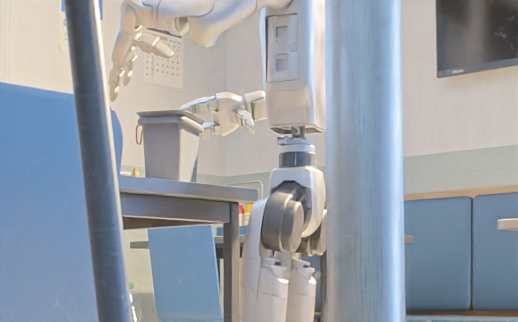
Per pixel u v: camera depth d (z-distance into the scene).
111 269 0.657
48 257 1.871
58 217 1.877
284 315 2.370
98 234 0.659
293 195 2.399
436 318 4.787
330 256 0.971
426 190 5.316
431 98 5.327
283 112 2.447
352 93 0.963
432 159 5.303
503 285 4.918
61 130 1.865
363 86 0.961
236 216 2.609
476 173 5.131
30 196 1.828
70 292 1.916
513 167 5.000
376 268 0.949
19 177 1.809
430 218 5.226
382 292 0.948
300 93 2.422
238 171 6.189
